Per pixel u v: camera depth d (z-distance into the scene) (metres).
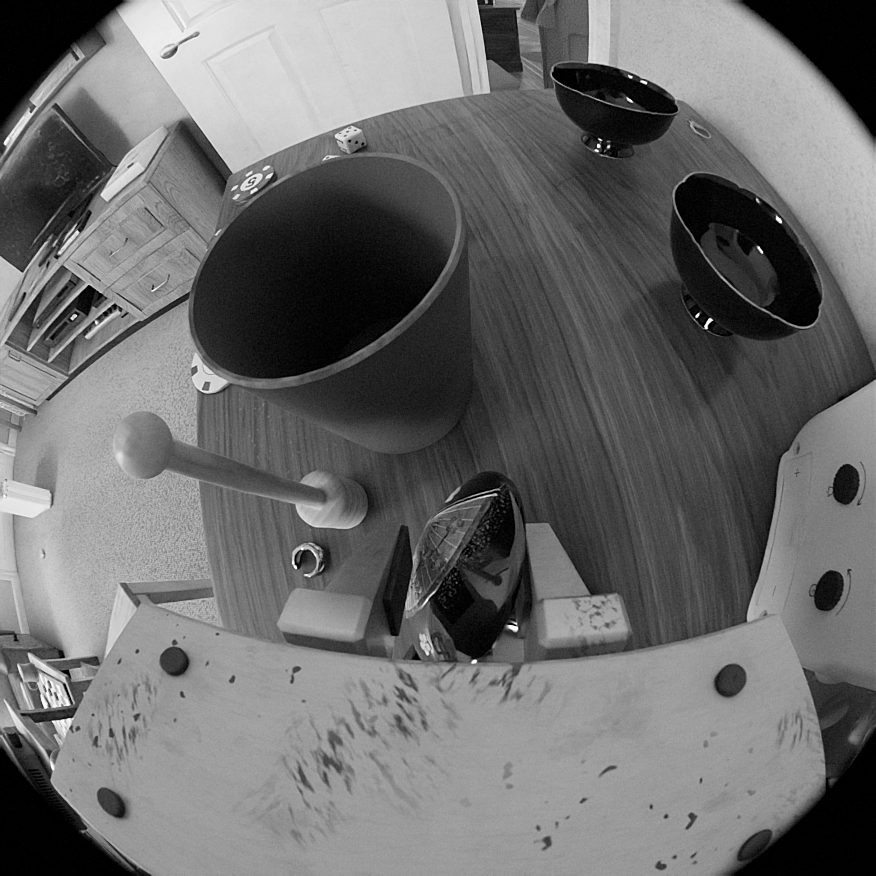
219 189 1.127
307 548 0.147
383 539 0.097
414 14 0.603
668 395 0.144
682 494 0.134
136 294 1.087
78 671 0.994
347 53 0.721
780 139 0.123
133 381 1.259
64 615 1.079
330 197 0.100
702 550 0.126
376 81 0.866
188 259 1.057
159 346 1.270
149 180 0.701
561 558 0.084
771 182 0.169
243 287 0.102
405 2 0.546
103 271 0.897
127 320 1.244
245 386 0.071
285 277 0.117
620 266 0.162
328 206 0.103
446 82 0.918
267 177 0.216
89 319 1.088
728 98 0.148
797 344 0.135
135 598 0.388
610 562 0.133
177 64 0.488
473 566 0.090
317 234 0.112
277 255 0.109
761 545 0.120
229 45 0.521
